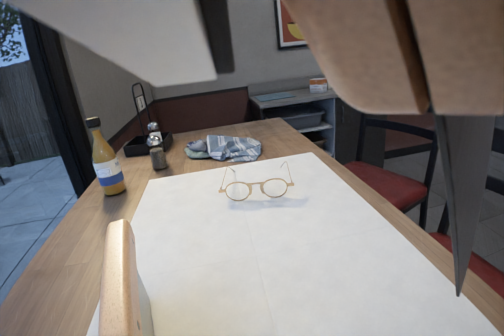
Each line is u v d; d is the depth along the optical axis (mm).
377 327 246
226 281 327
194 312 289
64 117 978
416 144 3095
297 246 370
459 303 251
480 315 233
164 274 348
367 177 1124
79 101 1011
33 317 292
